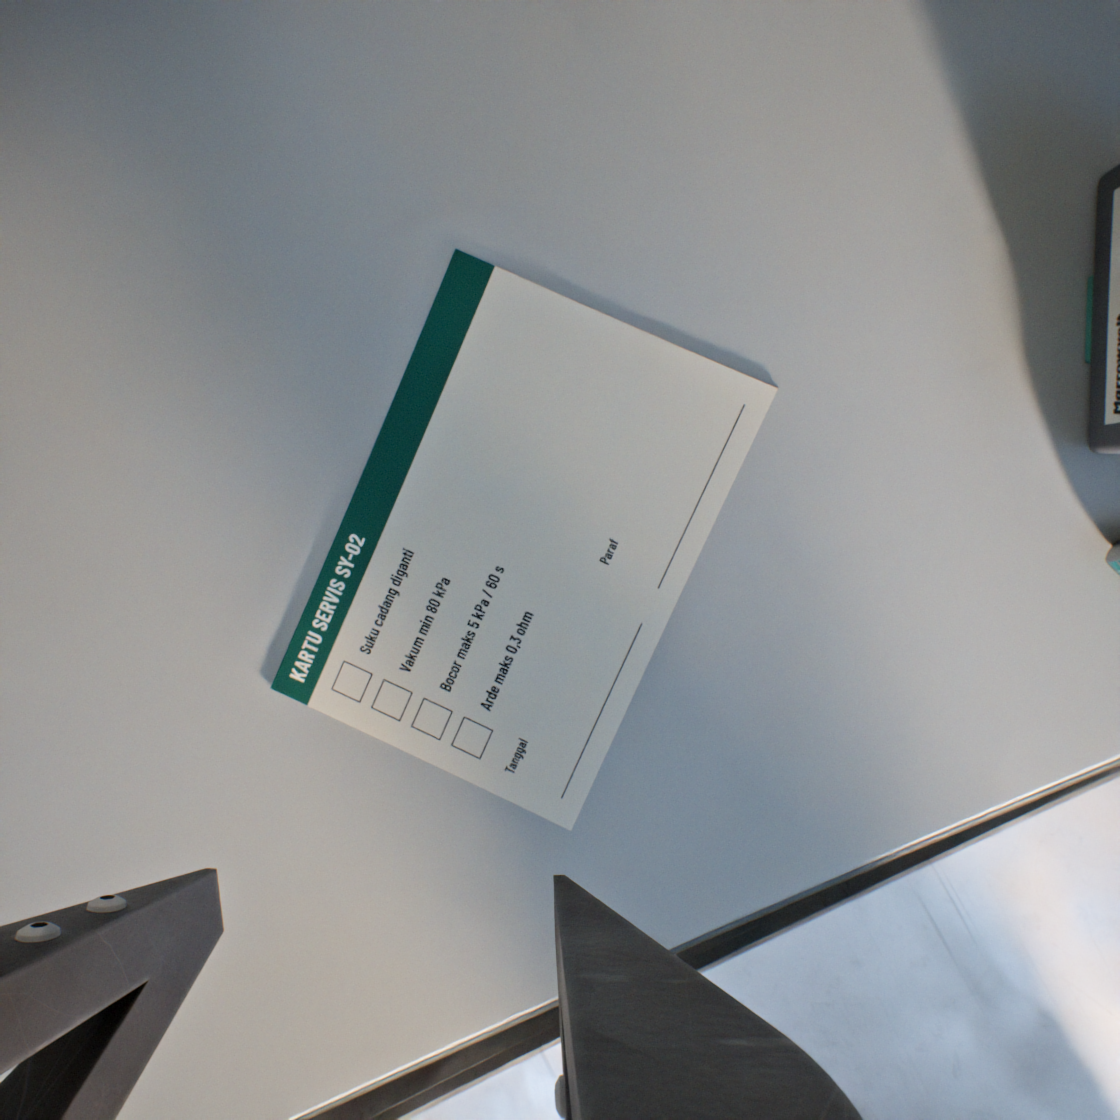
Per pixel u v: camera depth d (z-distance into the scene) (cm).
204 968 32.9
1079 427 28.9
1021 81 28.4
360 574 31.3
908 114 28.7
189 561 31.9
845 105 28.9
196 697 32.3
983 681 29.6
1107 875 40.5
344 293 30.8
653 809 30.9
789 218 29.3
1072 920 40.8
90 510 32.2
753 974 42.3
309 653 31.6
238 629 31.9
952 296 29.0
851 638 29.9
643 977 9.6
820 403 29.5
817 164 29.1
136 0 30.8
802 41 28.9
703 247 29.6
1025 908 40.9
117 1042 11.8
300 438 31.3
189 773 32.5
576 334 30.0
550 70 29.7
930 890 41.3
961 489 29.3
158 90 31.0
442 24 29.9
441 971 32.0
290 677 31.8
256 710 32.1
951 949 41.3
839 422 29.5
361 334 30.8
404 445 30.8
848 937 41.7
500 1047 46.1
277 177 30.8
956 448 29.2
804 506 29.8
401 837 31.9
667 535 30.2
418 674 31.3
